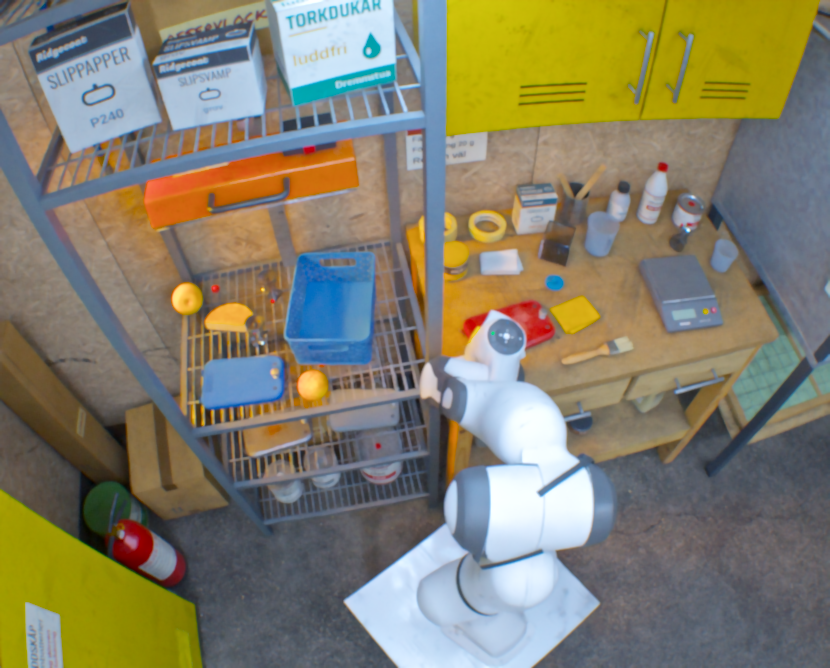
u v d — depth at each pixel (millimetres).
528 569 700
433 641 1208
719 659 1708
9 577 850
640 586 1905
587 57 991
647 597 1879
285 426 1751
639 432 1910
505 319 1059
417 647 1201
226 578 1974
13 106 1055
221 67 728
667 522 2035
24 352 1542
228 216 1512
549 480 687
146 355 1908
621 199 1593
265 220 1554
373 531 2076
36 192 727
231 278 1705
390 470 1953
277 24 709
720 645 1739
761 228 1573
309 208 1555
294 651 1825
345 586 1961
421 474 2197
